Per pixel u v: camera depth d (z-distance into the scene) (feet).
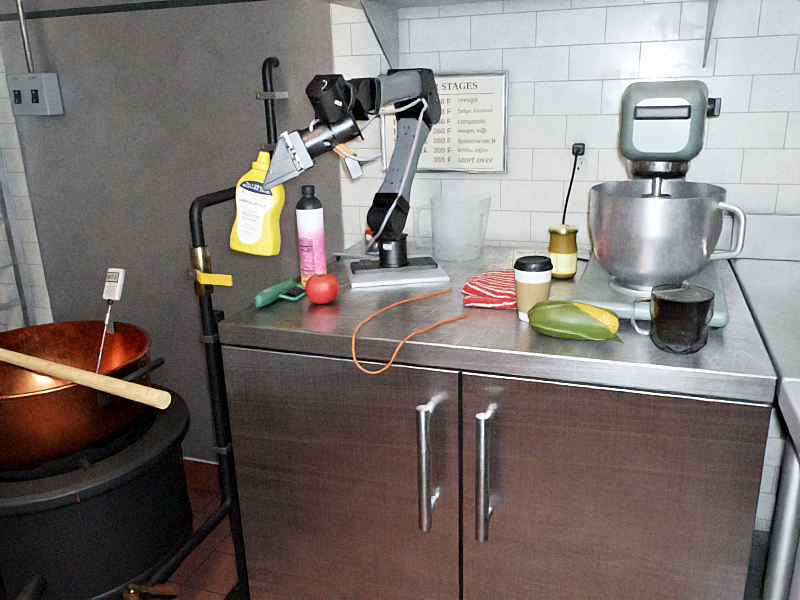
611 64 5.007
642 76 4.963
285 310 4.203
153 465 5.074
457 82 5.396
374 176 5.873
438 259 5.288
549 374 3.428
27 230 7.370
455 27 5.293
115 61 6.374
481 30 5.236
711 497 3.337
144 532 5.207
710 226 3.577
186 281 6.849
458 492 3.813
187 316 6.975
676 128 3.414
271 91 5.759
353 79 4.370
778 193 4.894
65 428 4.750
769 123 4.785
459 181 5.639
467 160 5.552
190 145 6.372
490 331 3.741
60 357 6.063
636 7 4.846
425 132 4.939
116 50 6.336
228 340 4.031
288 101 5.918
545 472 3.596
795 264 4.835
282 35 5.761
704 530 3.398
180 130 6.360
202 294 5.066
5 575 4.799
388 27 5.224
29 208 7.269
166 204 6.656
